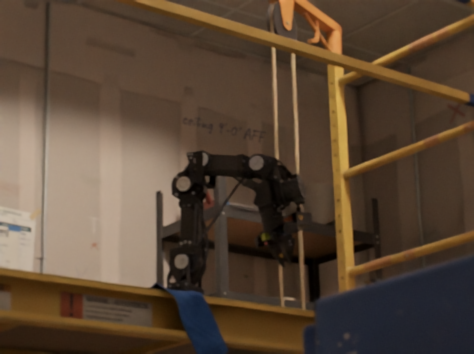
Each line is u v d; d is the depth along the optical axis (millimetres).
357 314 1534
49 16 5424
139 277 5380
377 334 1500
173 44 5845
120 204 5418
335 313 1565
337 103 4134
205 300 2691
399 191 6175
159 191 5529
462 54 5994
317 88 6366
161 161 5620
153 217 5511
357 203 6328
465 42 5992
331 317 1570
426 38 3855
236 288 5696
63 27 5477
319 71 6357
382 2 5620
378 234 5693
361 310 1529
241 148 5939
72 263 5190
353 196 6323
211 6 5608
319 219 5793
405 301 1473
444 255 5864
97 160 5405
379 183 6299
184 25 5789
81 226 5265
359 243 5784
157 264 5442
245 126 5992
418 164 6103
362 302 1530
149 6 2886
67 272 5163
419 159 6104
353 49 6107
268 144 6054
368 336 1512
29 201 5139
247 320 2794
